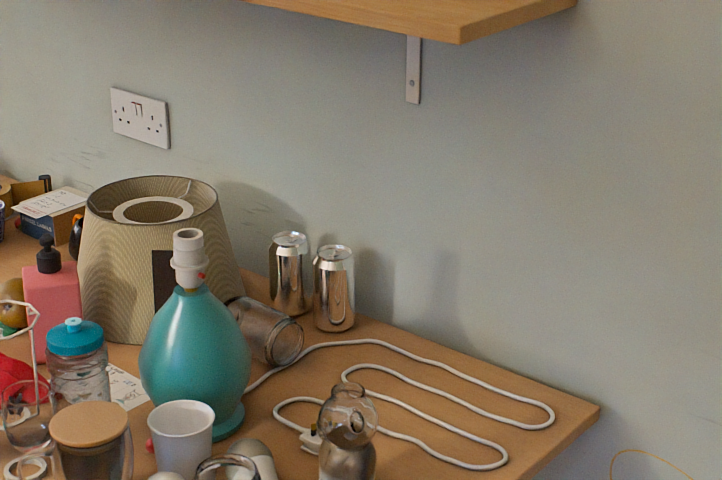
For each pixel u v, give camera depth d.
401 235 1.764
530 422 1.562
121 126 2.103
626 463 1.630
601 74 1.461
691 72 1.384
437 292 1.754
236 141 1.933
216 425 1.514
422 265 1.756
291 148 1.856
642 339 1.547
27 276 1.668
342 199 1.819
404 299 1.803
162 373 1.457
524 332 1.672
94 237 1.744
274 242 1.785
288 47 1.790
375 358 1.715
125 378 1.656
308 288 1.820
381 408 1.591
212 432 1.506
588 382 1.627
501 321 1.693
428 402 1.606
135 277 1.725
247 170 1.939
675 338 1.515
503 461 1.469
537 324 1.652
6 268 1.983
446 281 1.736
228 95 1.910
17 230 2.129
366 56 1.696
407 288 1.791
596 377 1.616
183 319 1.455
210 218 1.767
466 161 1.640
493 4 1.354
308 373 1.674
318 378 1.661
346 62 1.724
